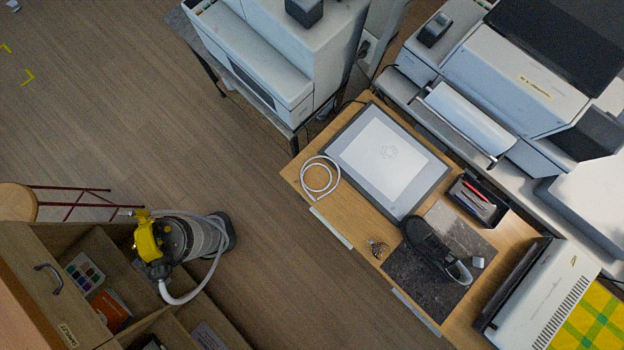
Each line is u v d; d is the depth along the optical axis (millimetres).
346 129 953
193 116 1922
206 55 1180
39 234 1049
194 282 1565
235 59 886
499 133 778
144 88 1973
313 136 1676
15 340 698
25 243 886
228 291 1652
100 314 1171
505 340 709
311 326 1607
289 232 1734
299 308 1630
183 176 1820
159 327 1183
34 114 1923
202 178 1817
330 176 915
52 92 1964
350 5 712
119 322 1163
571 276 746
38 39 2066
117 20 2109
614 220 884
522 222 886
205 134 1891
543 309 727
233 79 1153
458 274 815
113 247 1262
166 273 1020
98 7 2136
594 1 1437
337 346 1583
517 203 928
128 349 1164
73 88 1972
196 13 867
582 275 745
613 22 1444
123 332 928
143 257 1005
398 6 655
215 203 1778
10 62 2020
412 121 1700
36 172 1825
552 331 715
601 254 863
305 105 928
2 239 836
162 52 2044
